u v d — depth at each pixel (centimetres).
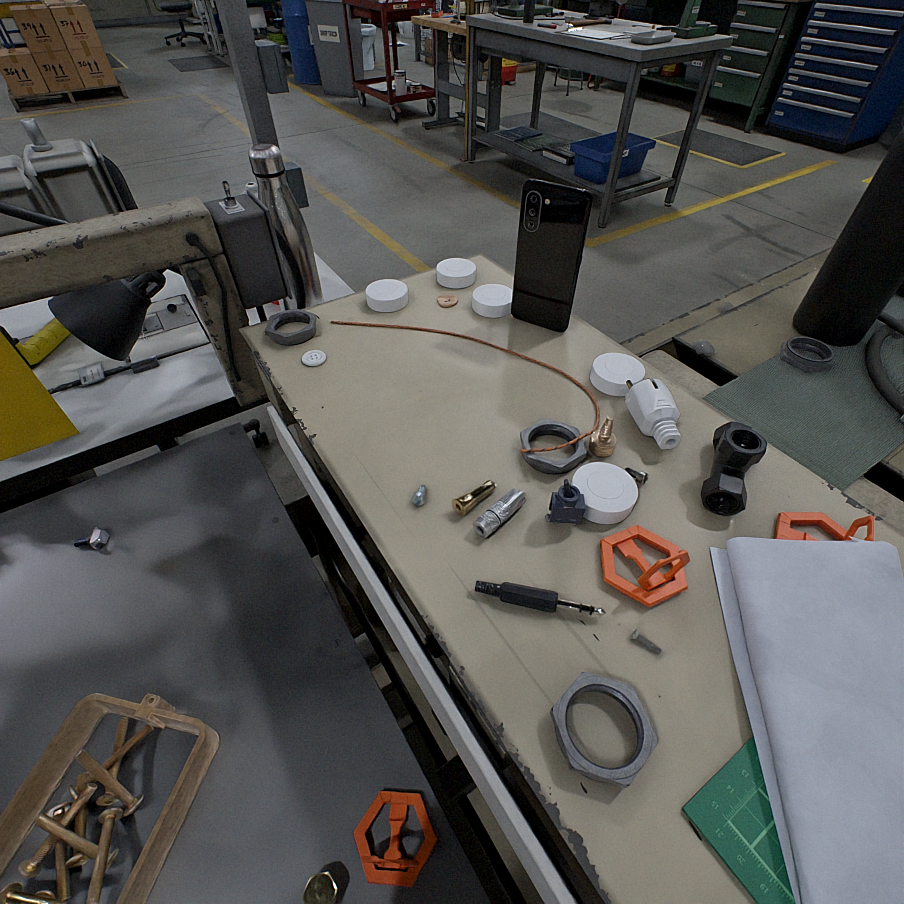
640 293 249.2
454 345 54.0
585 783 26.7
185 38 782.1
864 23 350.2
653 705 29.3
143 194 340.3
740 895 23.6
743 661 30.9
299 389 49.0
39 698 45.0
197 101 512.8
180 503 60.0
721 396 54.2
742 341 61.7
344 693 45.3
